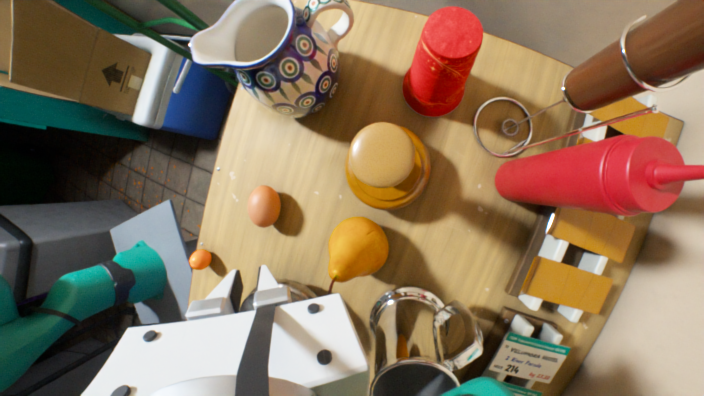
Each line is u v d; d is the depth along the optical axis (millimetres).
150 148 1234
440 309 256
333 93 256
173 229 538
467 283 278
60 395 1139
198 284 343
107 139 1307
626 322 224
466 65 174
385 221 289
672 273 193
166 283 557
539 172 175
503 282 271
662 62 72
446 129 270
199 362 73
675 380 165
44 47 435
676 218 204
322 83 223
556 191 156
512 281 261
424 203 280
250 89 210
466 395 52
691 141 208
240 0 170
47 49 440
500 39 251
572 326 259
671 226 207
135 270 479
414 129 276
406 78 258
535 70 248
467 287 279
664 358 175
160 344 77
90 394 53
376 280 296
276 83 198
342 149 291
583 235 214
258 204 269
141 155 1251
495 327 268
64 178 1441
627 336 216
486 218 270
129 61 645
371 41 276
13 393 1047
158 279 532
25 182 1313
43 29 426
